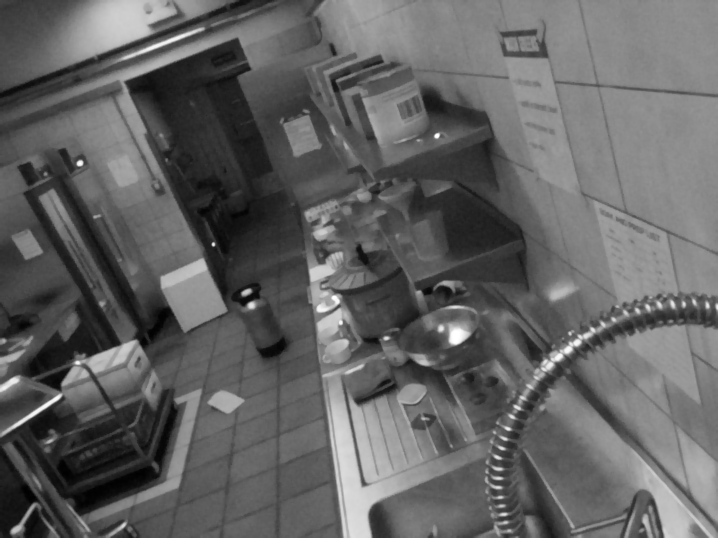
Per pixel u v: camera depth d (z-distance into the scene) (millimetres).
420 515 1672
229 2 5675
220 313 5925
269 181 10620
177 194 6135
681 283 861
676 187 778
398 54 2244
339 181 4930
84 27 5566
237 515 3169
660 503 1240
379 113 1629
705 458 1008
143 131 5910
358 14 2814
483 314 2346
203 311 5866
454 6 1379
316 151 4831
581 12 841
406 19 1897
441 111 1867
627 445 1307
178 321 5814
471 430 1771
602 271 1130
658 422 1149
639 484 1328
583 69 899
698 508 1121
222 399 4280
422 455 1745
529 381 487
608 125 890
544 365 484
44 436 4313
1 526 3457
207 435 4000
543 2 941
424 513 1671
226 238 8286
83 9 5521
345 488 1724
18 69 5593
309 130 4773
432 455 1732
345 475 1775
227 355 5044
